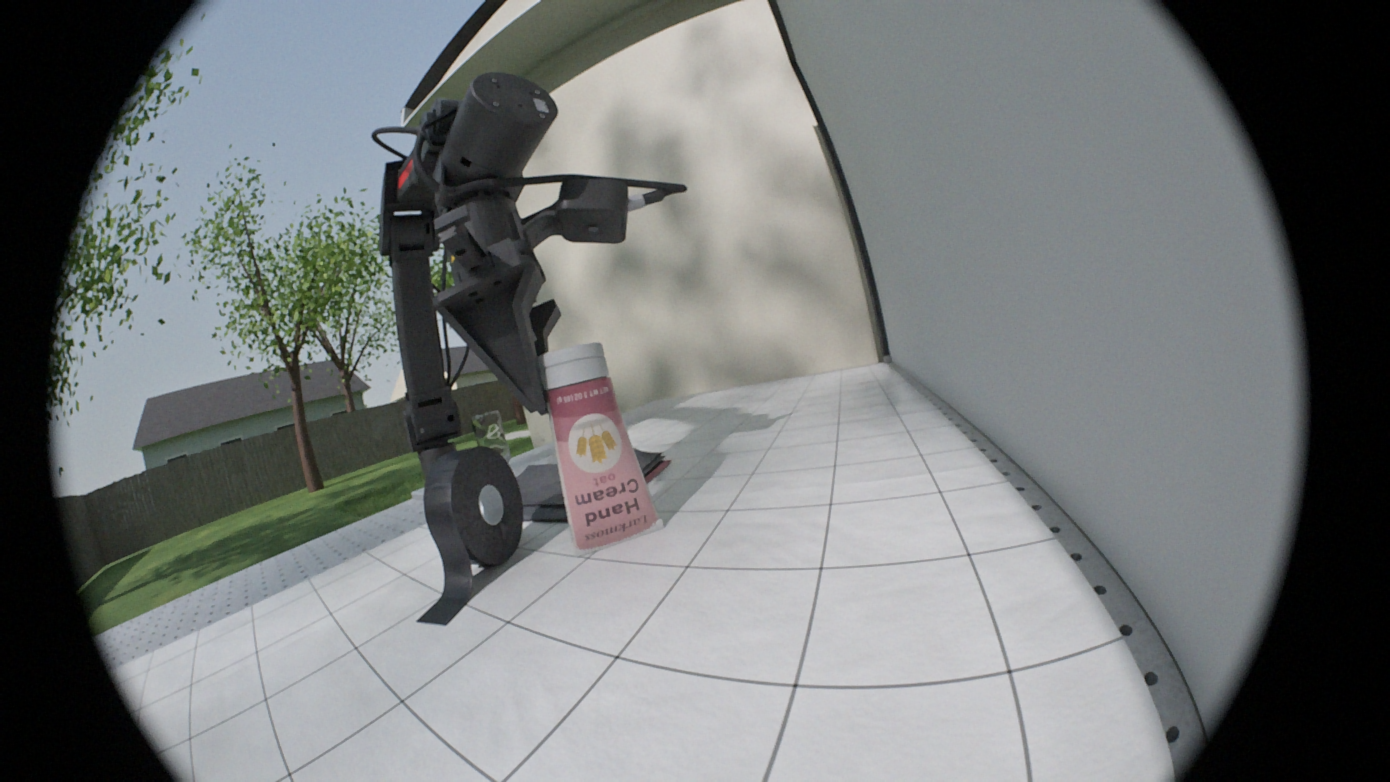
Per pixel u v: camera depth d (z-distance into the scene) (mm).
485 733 87
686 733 86
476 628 155
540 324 244
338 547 294
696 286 1242
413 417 423
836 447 330
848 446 323
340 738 65
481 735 86
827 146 804
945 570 125
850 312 1060
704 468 365
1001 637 79
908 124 229
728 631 133
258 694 65
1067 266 95
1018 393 174
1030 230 117
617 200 215
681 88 1093
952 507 169
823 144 968
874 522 184
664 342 1331
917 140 226
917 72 159
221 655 76
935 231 272
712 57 1016
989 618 89
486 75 155
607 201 213
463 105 154
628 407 1445
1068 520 112
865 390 568
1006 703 55
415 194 318
